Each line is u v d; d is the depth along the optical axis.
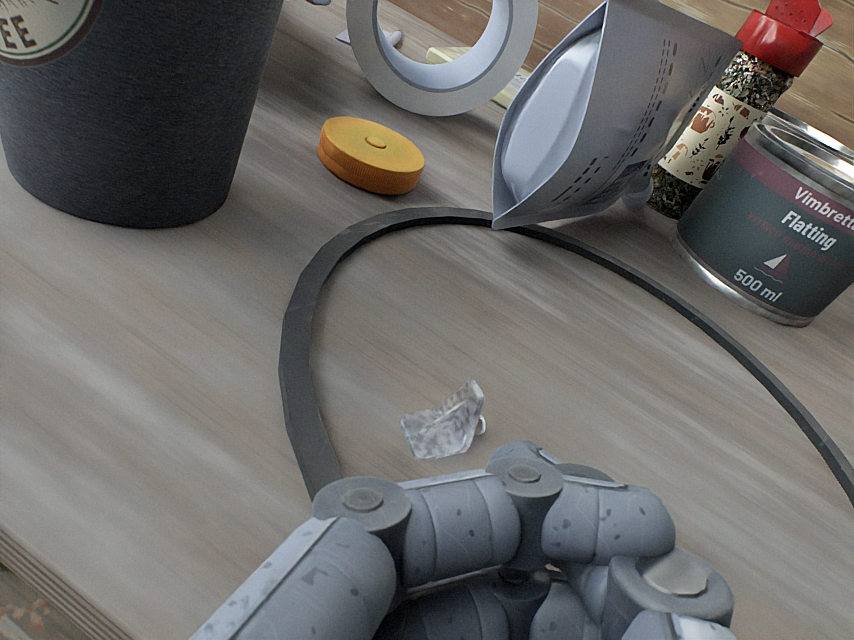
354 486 0.085
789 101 0.579
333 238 0.200
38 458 0.110
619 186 0.306
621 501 0.087
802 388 0.264
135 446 0.119
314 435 0.133
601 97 0.210
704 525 0.168
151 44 0.133
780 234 0.291
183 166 0.162
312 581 0.063
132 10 0.126
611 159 0.249
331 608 0.062
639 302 0.267
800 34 0.311
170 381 0.134
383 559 0.073
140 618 0.096
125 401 0.126
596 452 0.174
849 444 0.241
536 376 0.192
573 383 0.197
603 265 0.282
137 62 0.135
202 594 0.103
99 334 0.137
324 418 0.144
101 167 0.152
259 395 0.141
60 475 0.109
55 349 0.129
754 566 0.163
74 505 0.106
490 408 0.170
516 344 0.201
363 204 0.236
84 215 0.163
